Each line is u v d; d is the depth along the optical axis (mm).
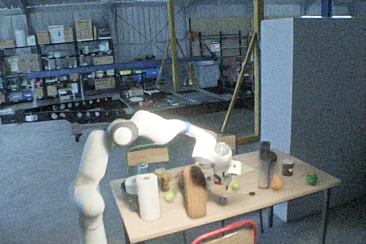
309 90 2593
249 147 4865
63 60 11046
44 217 3202
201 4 12327
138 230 1635
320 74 2595
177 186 2102
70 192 1363
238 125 6062
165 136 1361
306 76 2546
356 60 2706
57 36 10104
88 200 1249
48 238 2839
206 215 1739
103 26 11245
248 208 1790
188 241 2711
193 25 12158
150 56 12138
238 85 4153
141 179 1695
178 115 5357
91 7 10927
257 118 4381
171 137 1386
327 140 2809
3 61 10335
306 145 2730
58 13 10594
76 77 10537
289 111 2600
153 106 5410
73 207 3382
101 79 10851
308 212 2953
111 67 9551
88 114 7799
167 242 2714
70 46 11013
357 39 2653
